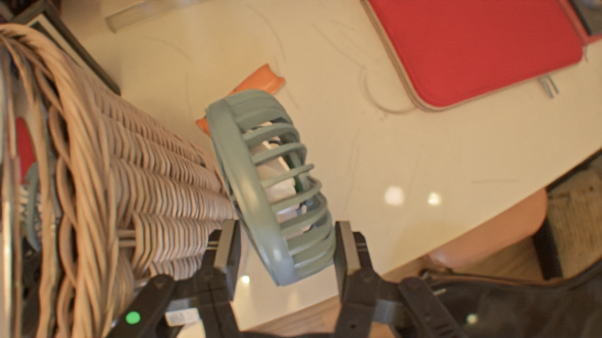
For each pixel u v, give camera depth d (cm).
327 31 42.8
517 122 42.9
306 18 42.9
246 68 41.0
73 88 11.5
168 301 12.8
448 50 40.3
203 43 41.2
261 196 14.4
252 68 41.0
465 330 34.2
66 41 25.5
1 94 8.0
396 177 40.0
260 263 37.0
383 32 41.1
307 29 42.6
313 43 42.3
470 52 40.6
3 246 7.2
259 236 14.6
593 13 45.1
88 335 10.0
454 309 34.3
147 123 20.5
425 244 38.8
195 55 40.8
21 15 20.4
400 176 40.0
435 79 39.3
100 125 12.6
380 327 107.5
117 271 12.5
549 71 42.2
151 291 12.9
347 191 39.2
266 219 14.5
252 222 14.5
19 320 7.5
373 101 41.5
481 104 42.8
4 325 6.9
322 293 36.9
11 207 7.6
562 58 42.6
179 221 19.3
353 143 40.3
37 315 8.4
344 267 14.8
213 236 17.0
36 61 11.6
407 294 13.2
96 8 41.2
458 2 42.1
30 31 12.1
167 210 18.2
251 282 36.6
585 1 44.2
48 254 9.2
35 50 13.3
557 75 45.5
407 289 13.5
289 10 43.0
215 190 28.4
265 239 14.7
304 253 16.2
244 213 14.4
